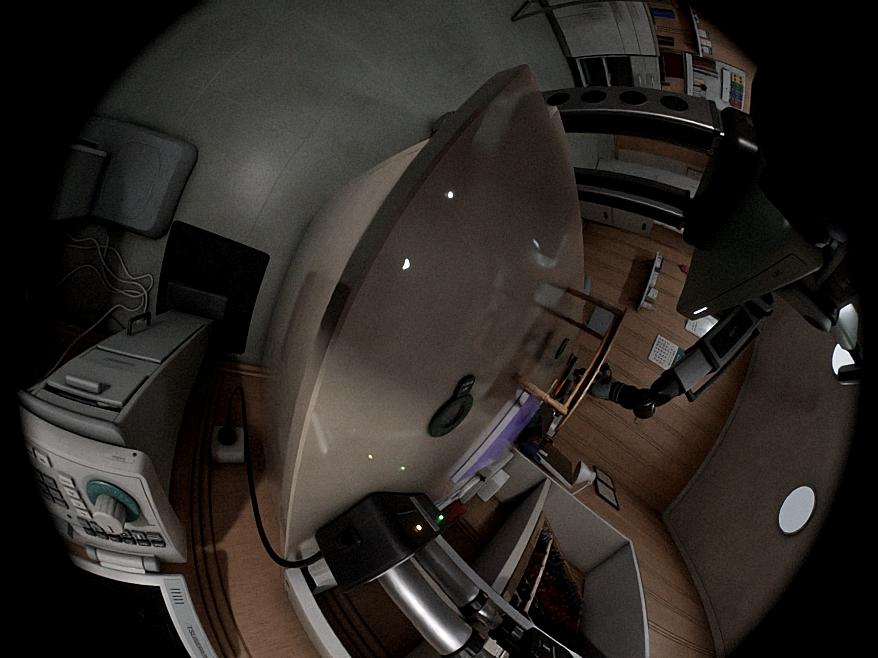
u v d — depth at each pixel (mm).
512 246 83
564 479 767
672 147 939
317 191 475
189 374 251
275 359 306
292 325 237
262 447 383
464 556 384
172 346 181
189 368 249
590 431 1685
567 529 471
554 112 53
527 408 286
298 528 83
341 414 67
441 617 61
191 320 317
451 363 98
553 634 128
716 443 740
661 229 1357
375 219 53
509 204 68
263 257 465
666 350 1304
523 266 98
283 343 265
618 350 1658
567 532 466
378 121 432
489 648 79
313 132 346
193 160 158
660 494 1006
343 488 92
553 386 514
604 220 1545
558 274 138
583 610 207
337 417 66
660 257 1306
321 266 196
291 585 90
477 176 53
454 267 68
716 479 541
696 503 608
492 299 94
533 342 171
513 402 238
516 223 77
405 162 130
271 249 477
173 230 216
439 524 154
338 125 374
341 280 58
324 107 307
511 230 77
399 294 60
